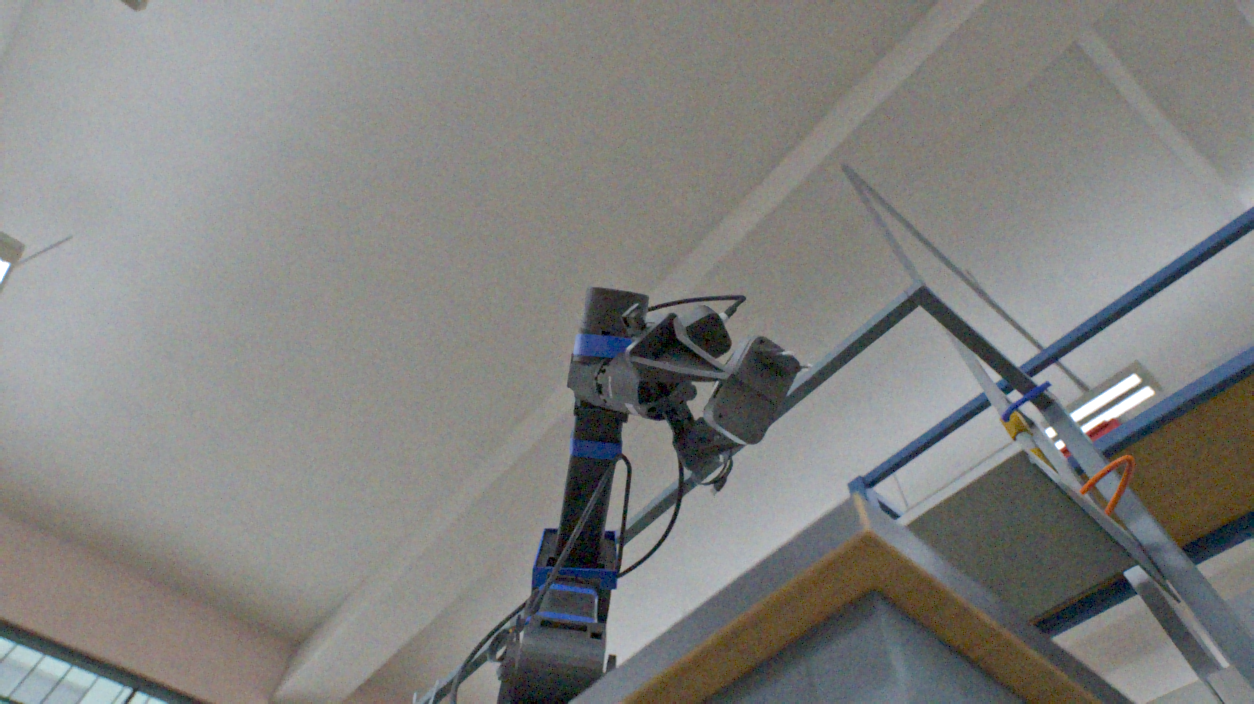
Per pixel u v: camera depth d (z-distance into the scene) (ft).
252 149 9.741
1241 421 4.227
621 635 14.324
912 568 1.025
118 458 12.435
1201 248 4.593
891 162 8.402
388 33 8.963
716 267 9.119
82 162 9.932
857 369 11.101
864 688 0.956
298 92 9.354
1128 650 12.269
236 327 11.104
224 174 9.926
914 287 3.737
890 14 8.672
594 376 2.259
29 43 9.229
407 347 11.179
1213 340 10.664
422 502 12.760
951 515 3.204
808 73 9.008
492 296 10.687
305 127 9.567
